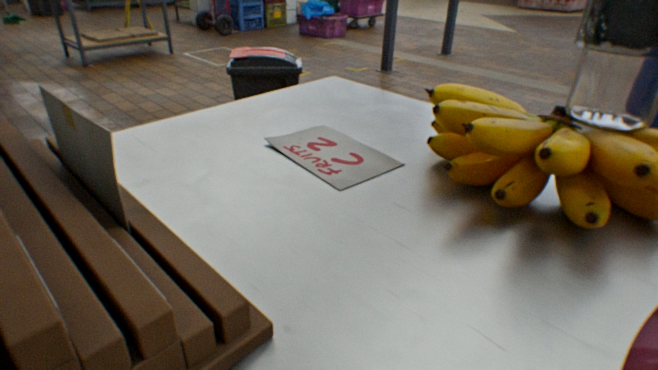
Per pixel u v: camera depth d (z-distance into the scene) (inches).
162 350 7.28
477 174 14.39
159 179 15.21
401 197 14.39
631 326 9.61
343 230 12.67
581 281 10.89
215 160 16.62
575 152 11.70
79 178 12.79
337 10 240.53
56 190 10.36
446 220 13.22
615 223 13.22
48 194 10.19
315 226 12.83
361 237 12.38
